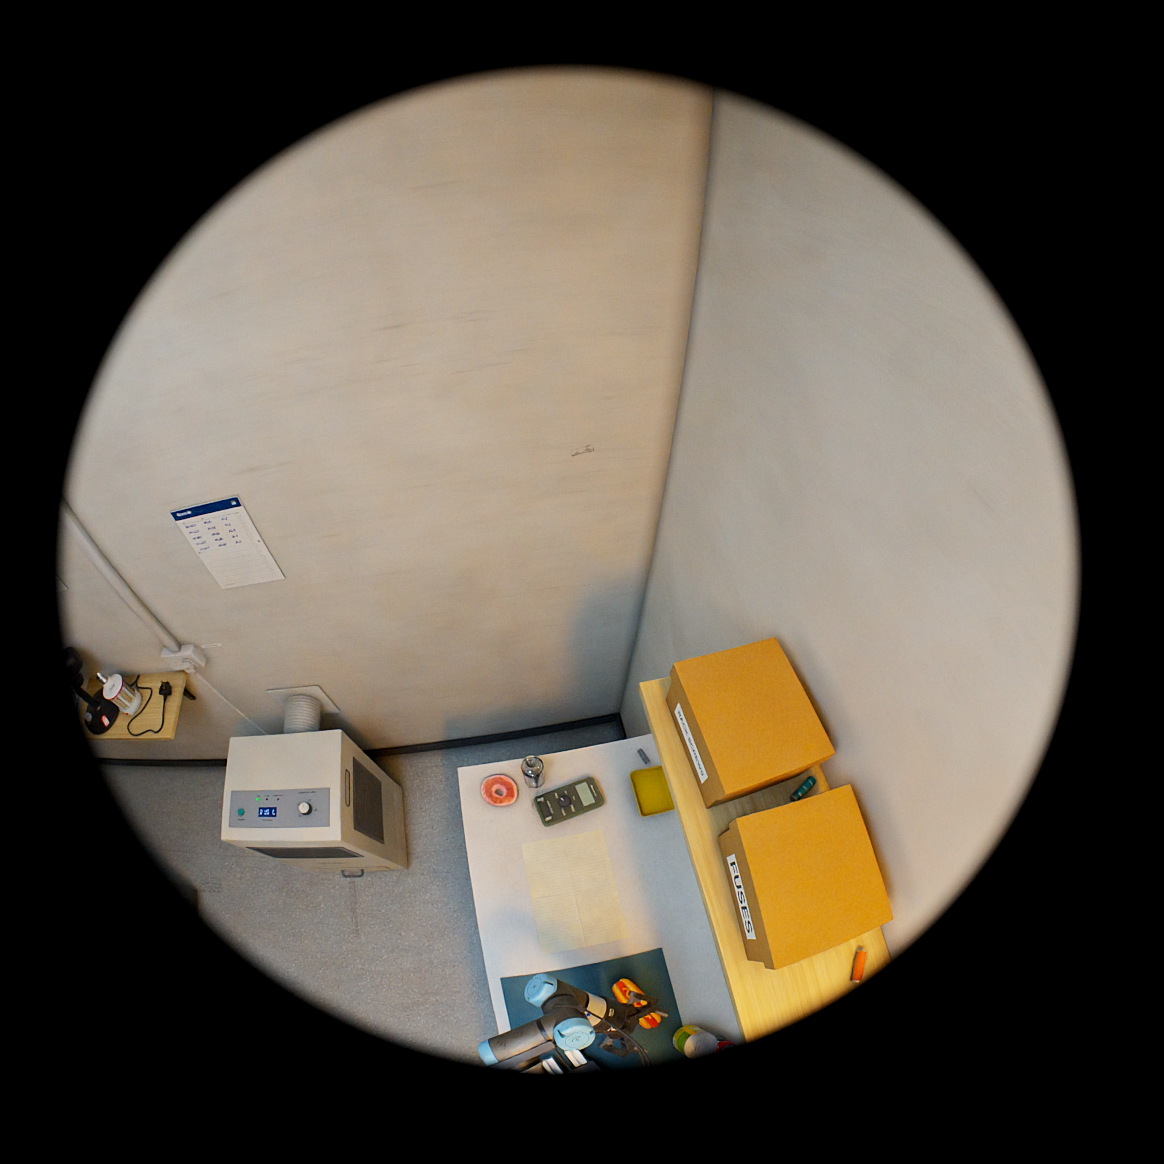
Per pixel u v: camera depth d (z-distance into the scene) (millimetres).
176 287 579
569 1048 488
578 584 1431
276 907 1566
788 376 610
